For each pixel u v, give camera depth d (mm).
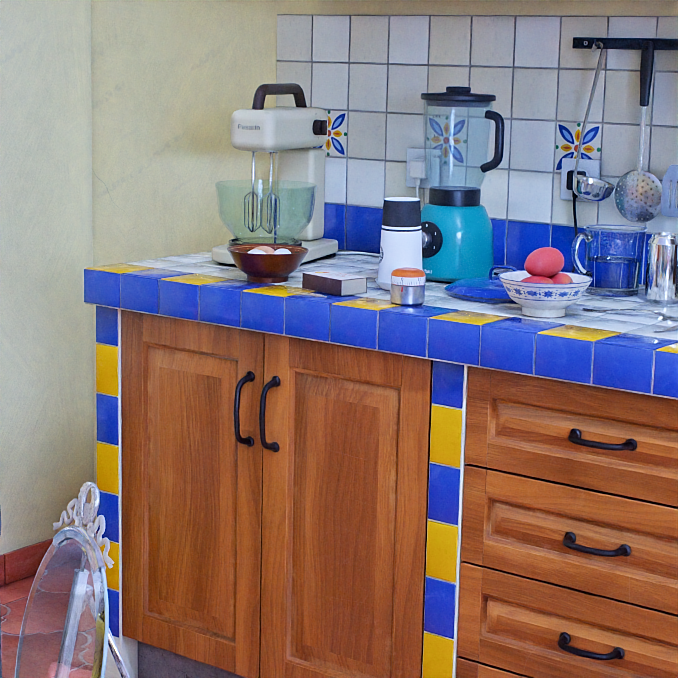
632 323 2592
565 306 2623
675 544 2429
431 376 2664
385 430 2740
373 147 3372
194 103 3680
